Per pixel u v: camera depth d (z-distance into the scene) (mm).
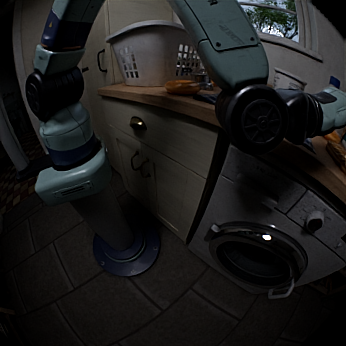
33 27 327
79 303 523
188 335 392
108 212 477
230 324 399
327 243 133
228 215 410
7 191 1227
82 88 264
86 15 108
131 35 328
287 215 236
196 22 70
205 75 391
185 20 77
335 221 116
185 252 837
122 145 763
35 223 947
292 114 87
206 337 360
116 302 573
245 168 289
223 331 370
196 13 62
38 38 432
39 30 387
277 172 227
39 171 304
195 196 489
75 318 425
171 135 424
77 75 232
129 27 288
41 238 847
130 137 628
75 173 295
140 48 357
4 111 185
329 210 132
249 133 108
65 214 1058
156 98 359
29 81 165
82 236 918
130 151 722
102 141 405
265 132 102
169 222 828
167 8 506
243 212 355
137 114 496
